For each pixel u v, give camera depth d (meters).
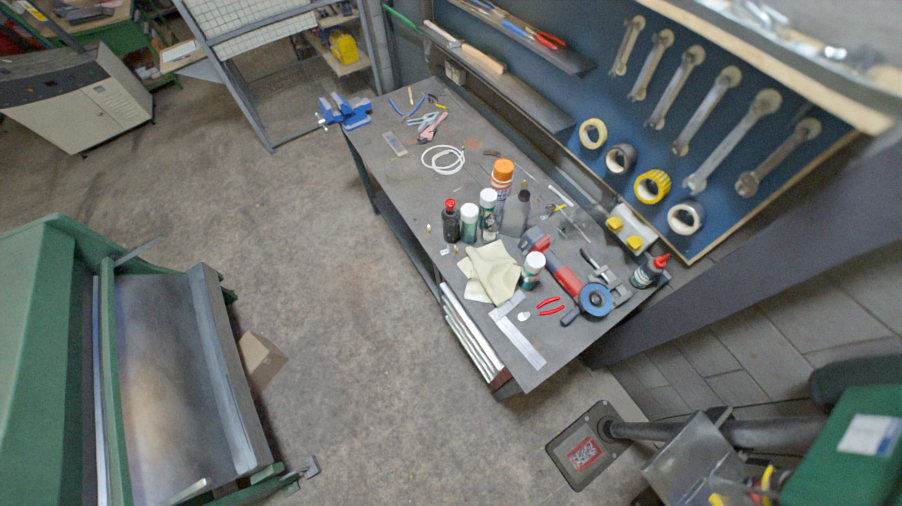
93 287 1.172
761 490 0.487
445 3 1.300
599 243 1.190
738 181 0.680
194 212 2.380
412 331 1.916
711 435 0.766
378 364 1.819
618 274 1.125
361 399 1.723
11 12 2.234
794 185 0.585
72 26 2.450
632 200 1.020
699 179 0.735
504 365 1.053
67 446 0.778
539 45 0.909
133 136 2.939
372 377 1.782
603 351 1.552
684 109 0.711
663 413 1.487
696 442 0.760
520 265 1.143
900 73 0.389
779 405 0.852
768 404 0.890
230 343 1.424
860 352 0.595
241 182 2.529
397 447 1.606
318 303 2.001
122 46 2.728
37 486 0.638
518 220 1.096
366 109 1.509
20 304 0.803
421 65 2.202
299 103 3.061
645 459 1.556
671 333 1.052
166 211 2.394
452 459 1.579
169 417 1.080
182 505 1.081
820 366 0.690
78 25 2.461
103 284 1.116
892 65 0.397
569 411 1.691
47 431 0.700
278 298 2.015
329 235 2.255
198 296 1.546
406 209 1.266
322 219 2.325
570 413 1.685
